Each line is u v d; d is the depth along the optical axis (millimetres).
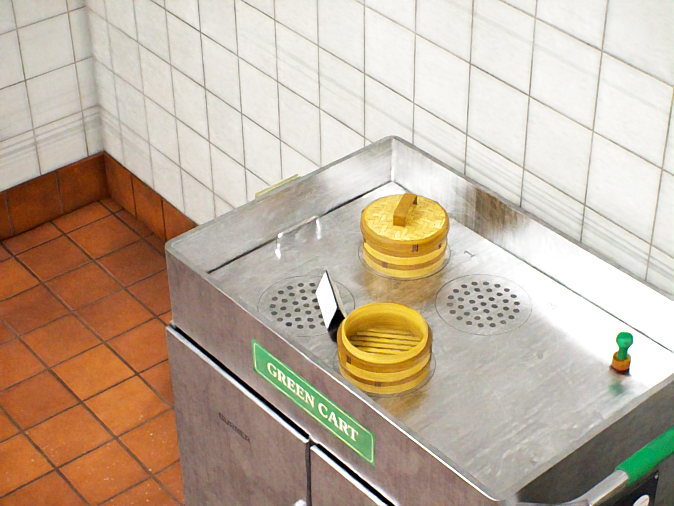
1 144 3761
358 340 2291
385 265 2450
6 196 3848
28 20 3636
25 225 3933
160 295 3709
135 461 3215
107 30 3678
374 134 2878
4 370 3468
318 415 2186
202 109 3430
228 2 3133
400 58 2705
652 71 2194
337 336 2238
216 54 3269
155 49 3504
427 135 2733
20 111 3752
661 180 2272
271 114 3176
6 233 3903
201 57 3332
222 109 3350
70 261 3830
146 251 3867
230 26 3168
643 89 2224
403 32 2665
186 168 3627
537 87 2423
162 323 3615
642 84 2222
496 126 2553
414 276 2458
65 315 3642
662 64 2171
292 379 2203
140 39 3548
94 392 3403
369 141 2903
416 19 2617
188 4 3281
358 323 2298
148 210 3902
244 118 3282
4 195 3838
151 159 3774
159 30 3447
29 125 3792
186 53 3383
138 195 3916
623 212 2374
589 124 2355
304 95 3033
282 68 3061
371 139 2894
